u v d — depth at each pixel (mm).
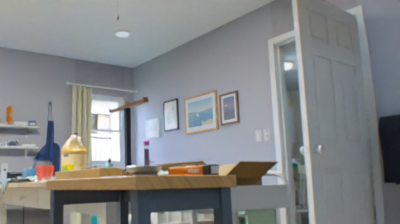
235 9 4091
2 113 4940
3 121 4933
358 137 2949
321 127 2684
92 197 1274
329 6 2962
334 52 2908
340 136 2802
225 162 4319
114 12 4090
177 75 5125
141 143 5742
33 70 5225
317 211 2532
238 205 1263
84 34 4672
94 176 1010
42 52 5283
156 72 5530
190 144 4824
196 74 4811
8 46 5035
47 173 2369
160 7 3998
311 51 2735
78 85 5539
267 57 3934
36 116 5162
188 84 4926
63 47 5102
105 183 911
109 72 5835
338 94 2861
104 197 1297
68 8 3980
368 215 2898
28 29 4498
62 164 2389
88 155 5291
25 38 4771
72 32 4605
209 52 4643
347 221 2721
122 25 4427
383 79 2976
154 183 825
